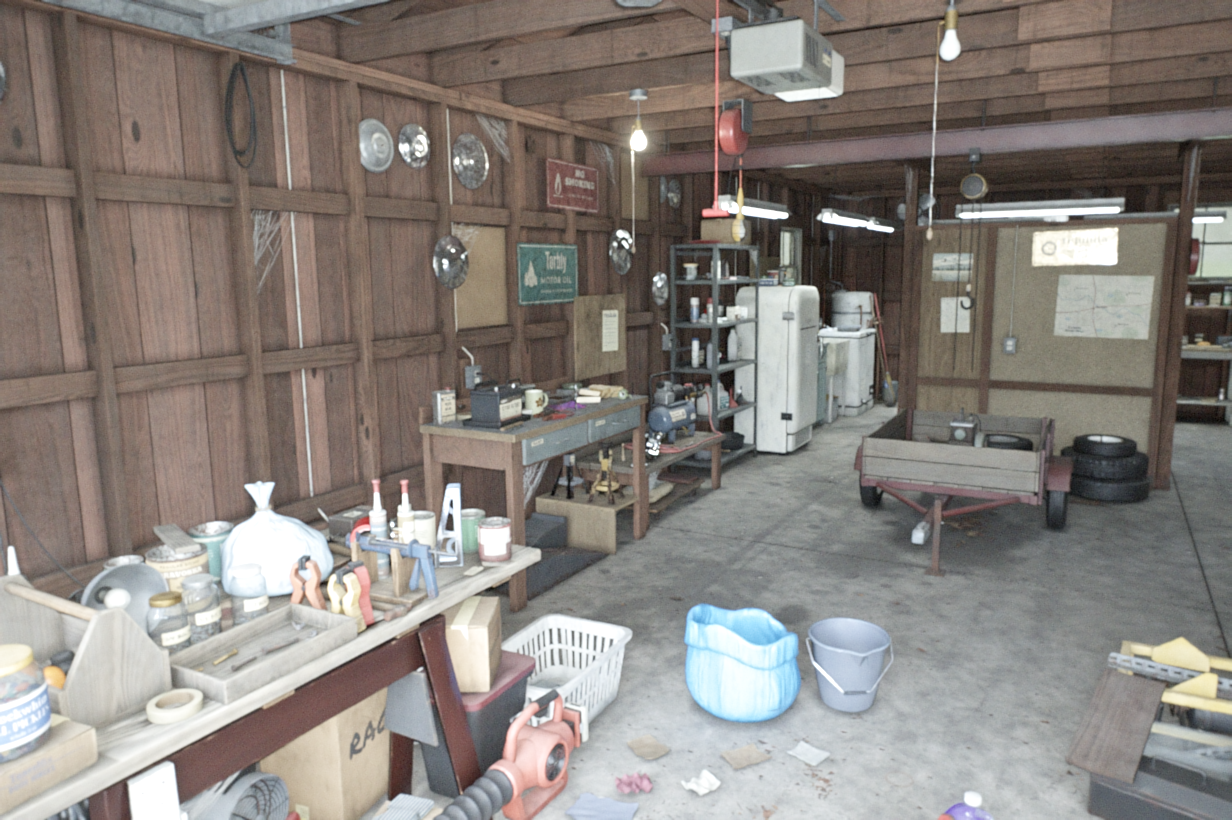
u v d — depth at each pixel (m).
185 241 3.295
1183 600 4.303
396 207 4.193
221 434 3.486
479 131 4.775
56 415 2.928
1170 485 6.528
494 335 4.940
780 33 2.861
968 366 6.930
